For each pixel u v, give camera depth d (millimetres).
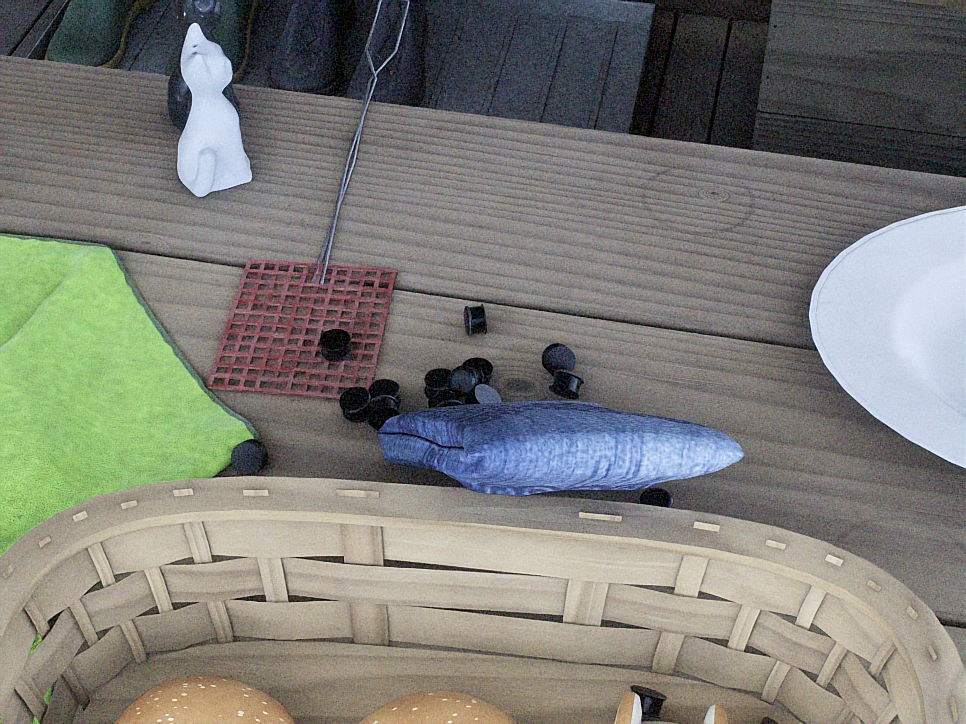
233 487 805
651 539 783
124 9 2571
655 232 1083
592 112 2451
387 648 834
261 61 2551
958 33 2019
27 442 913
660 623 812
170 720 744
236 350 994
